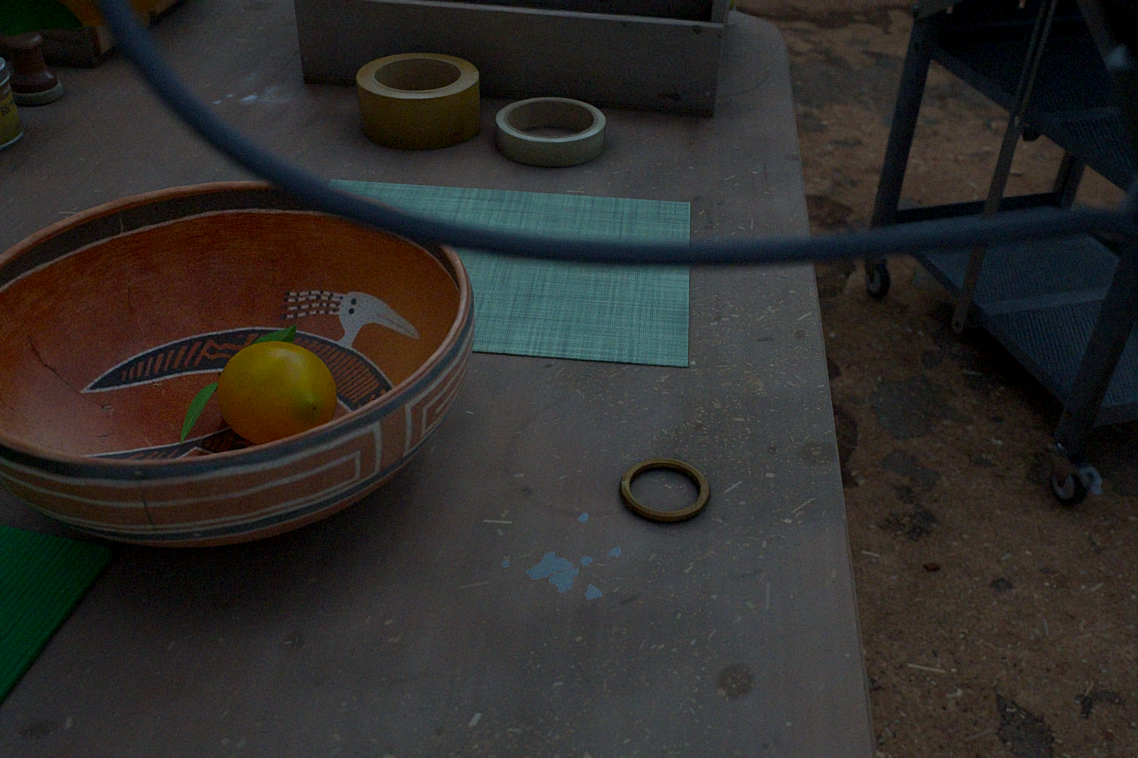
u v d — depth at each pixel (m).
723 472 0.622
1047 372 1.737
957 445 1.829
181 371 0.657
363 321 0.671
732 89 1.075
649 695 0.499
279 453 0.471
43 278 0.621
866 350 2.046
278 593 0.543
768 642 0.524
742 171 0.930
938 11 1.869
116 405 0.626
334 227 0.671
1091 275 2.015
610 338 0.725
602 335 0.727
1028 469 1.783
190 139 0.961
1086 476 1.652
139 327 0.660
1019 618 1.529
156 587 0.545
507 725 0.484
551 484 0.611
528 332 0.728
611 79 1.014
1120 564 1.616
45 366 0.613
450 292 0.617
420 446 0.541
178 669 0.505
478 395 0.675
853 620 0.536
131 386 0.639
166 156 0.933
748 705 0.495
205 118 0.190
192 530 0.487
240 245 0.683
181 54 1.123
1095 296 1.952
